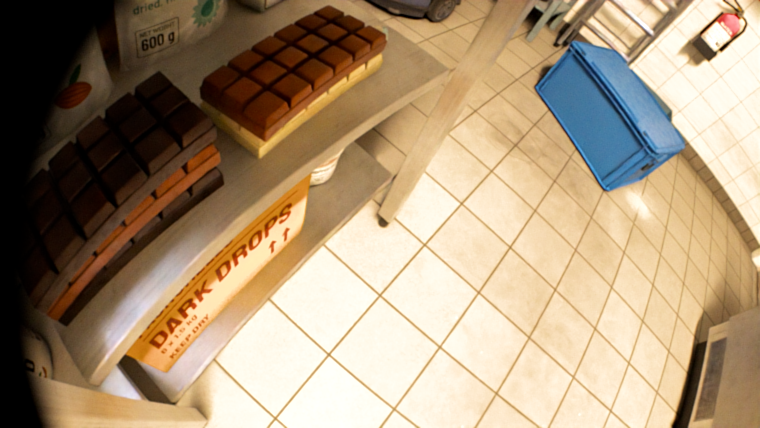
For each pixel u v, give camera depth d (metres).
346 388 0.845
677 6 1.386
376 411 0.852
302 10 0.498
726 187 2.015
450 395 0.936
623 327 1.263
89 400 0.209
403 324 0.958
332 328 0.884
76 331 0.237
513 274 1.147
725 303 1.685
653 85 1.908
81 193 0.206
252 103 0.331
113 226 0.232
